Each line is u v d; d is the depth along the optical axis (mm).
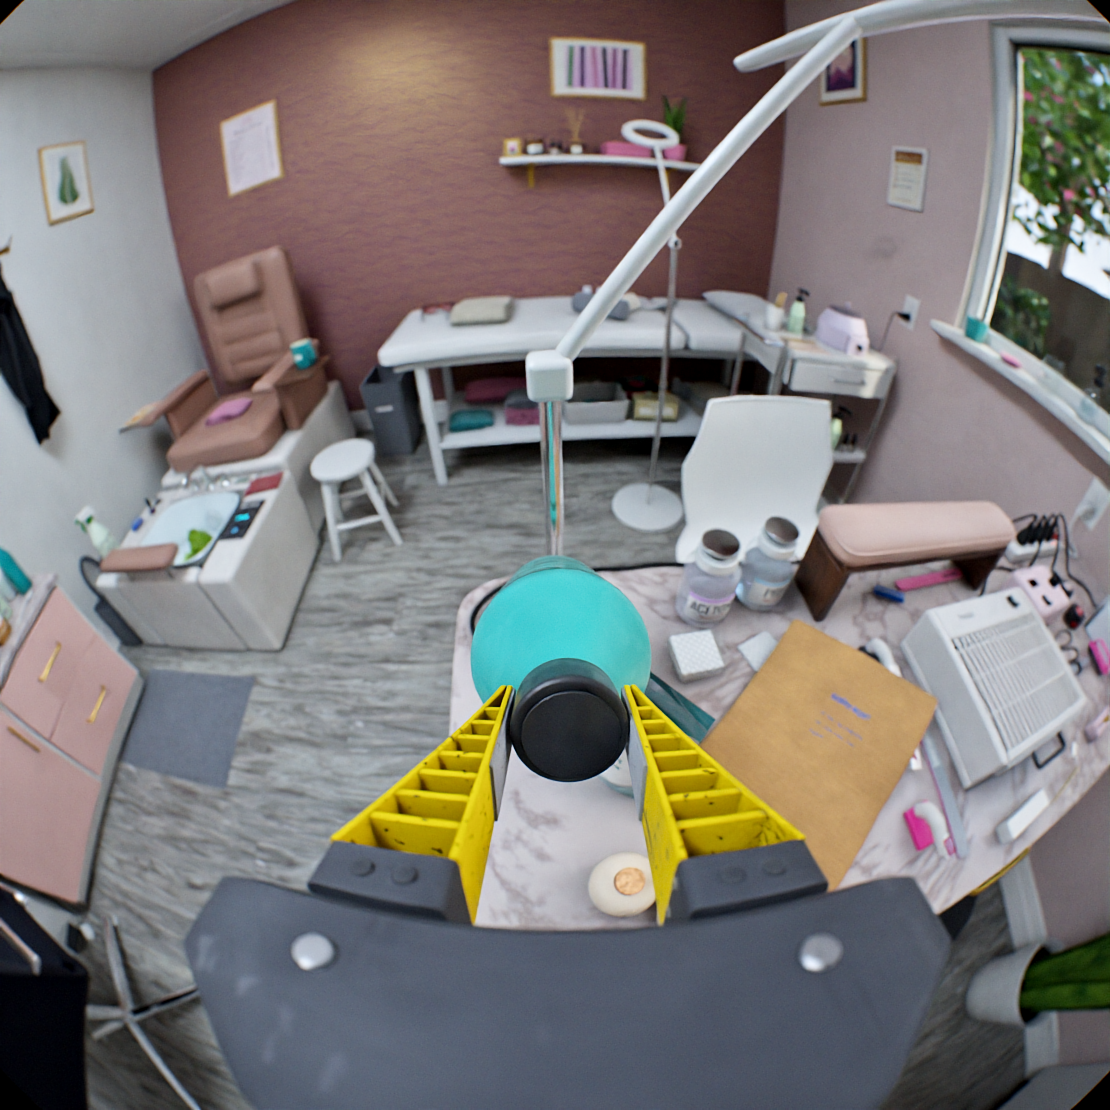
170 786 952
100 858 686
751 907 53
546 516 372
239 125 1111
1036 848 532
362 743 1150
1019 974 277
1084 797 431
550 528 378
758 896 52
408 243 1774
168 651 1334
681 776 93
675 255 1163
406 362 1563
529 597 184
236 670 1302
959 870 253
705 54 1116
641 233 1823
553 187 1648
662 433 1915
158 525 1320
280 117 1161
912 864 277
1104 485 480
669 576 581
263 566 1293
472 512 1885
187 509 1424
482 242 1818
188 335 1778
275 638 1328
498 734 117
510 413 1940
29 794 502
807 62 128
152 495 1627
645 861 281
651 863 85
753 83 1201
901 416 1263
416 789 93
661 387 1491
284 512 1450
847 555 435
